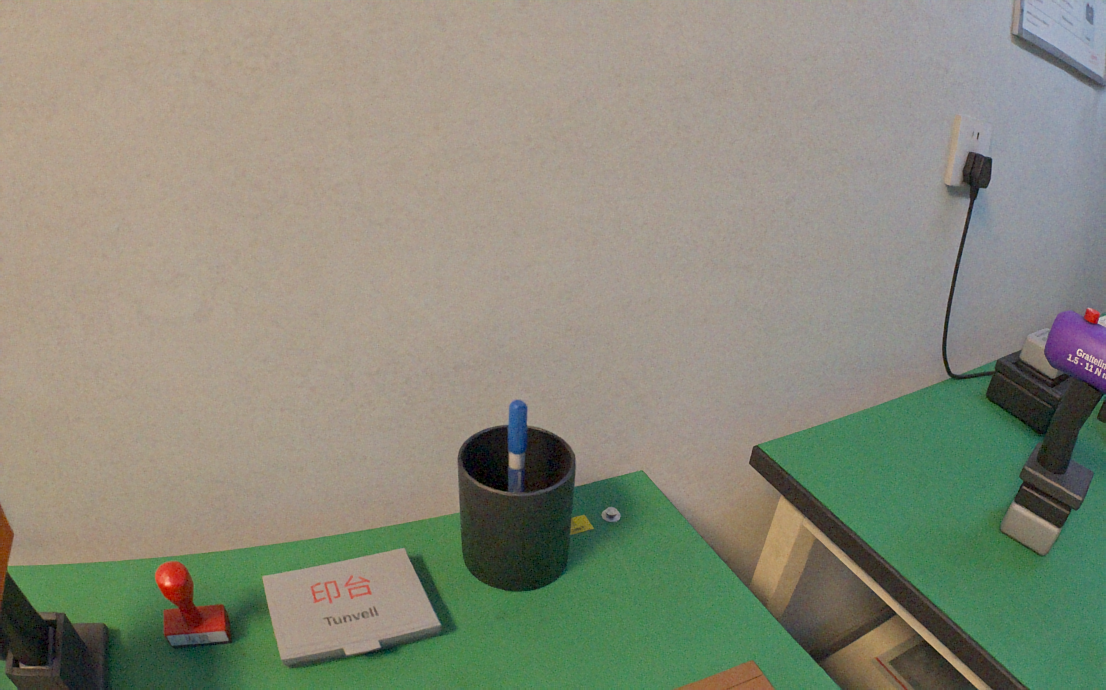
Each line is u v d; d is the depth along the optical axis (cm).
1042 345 66.5
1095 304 117.5
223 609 35.7
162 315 37.4
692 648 40.2
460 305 47.8
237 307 40.0
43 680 22.3
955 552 48.5
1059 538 48.7
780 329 64.5
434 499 54.1
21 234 29.8
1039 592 42.5
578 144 46.7
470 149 43.3
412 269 45.0
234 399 42.3
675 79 47.8
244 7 32.3
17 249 29.9
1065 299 104.1
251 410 43.3
